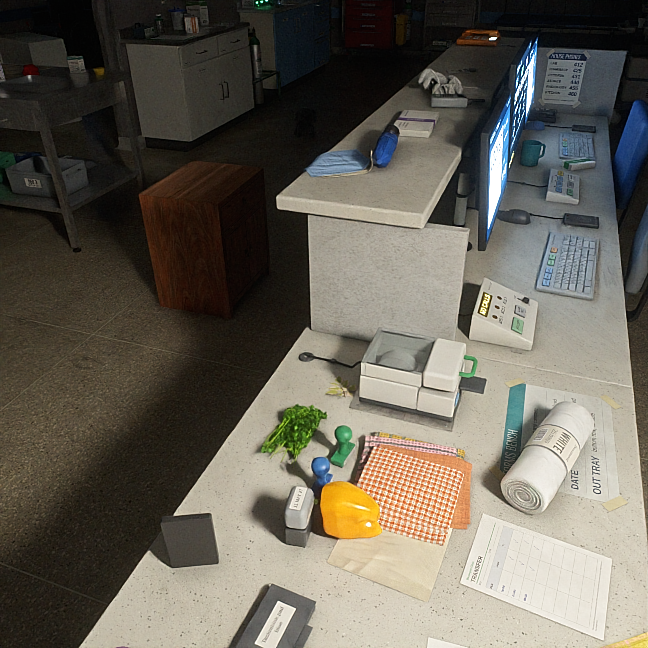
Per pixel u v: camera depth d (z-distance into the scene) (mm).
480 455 1158
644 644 846
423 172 1449
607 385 1331
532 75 2744
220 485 1102
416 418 1243
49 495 2028
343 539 1000
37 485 2065
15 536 1891
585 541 993
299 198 1319
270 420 1247
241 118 5967
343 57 8957
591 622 875
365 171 1454
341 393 1315
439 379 1184
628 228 3777
